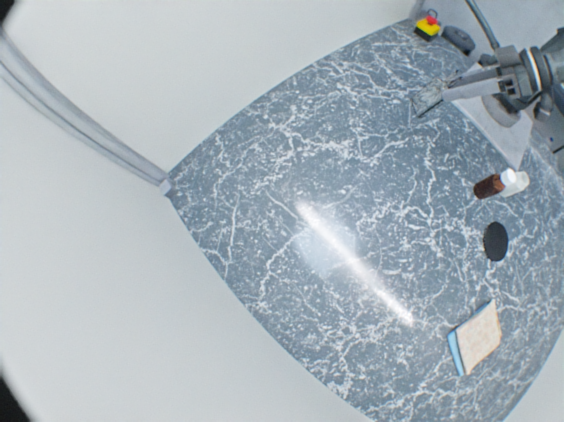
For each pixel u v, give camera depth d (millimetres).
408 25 610
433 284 393
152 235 270
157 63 246
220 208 430
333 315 380
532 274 387
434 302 383
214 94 393
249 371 220
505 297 377
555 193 450
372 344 364
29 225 66
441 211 432
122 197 249
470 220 427
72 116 159
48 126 121
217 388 152
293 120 484
